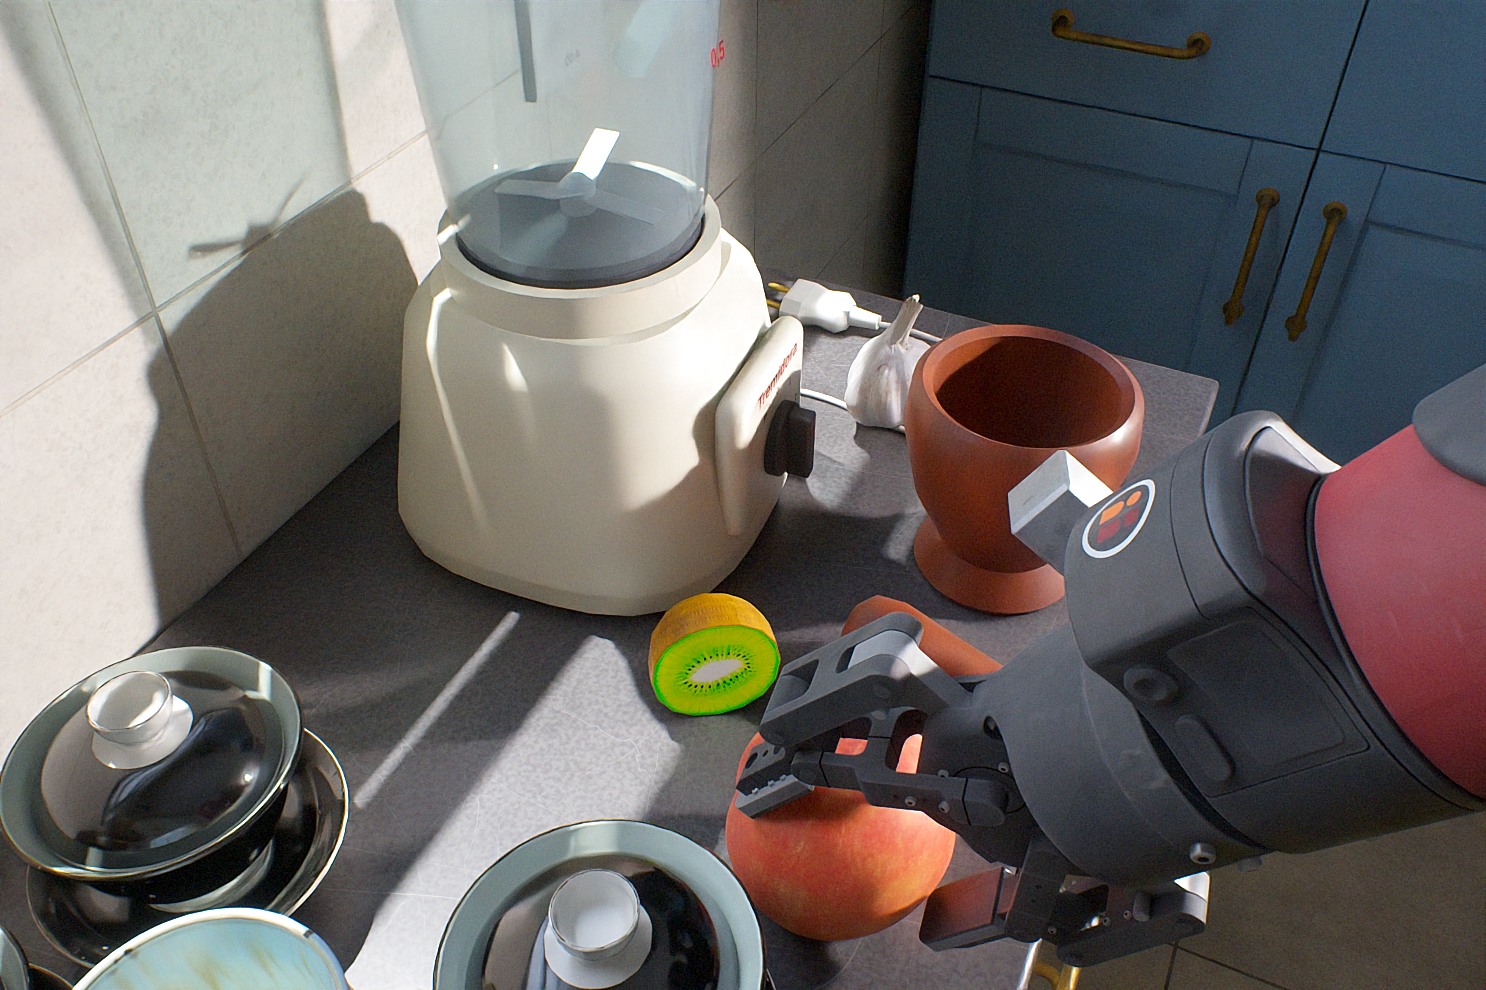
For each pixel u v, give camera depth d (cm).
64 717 46.2
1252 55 116.1
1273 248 126.0
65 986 42.8
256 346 59.1
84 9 46.0
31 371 48.4
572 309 51.7
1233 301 127.0
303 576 61.1
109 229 49.7
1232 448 28.5
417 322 55.3
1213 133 121.8
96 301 50.2
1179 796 30.9
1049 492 39.4
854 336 77.0
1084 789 32.6
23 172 45.7
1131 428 53.2
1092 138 127.2
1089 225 133.0
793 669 39.7
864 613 54.7
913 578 61.4
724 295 56.3
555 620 59.1
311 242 60.4
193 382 56.1
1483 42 107.6
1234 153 122.1
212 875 43.8
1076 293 138.4
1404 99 112.9
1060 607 60.0
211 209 54.2
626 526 55.5
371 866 49.2
